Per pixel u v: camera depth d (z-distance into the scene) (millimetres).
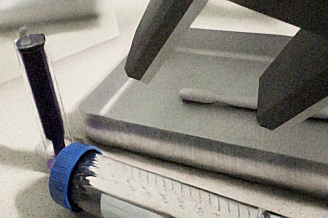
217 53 362
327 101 130
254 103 293
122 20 460
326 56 124
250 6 94
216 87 325
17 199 272
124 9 482
